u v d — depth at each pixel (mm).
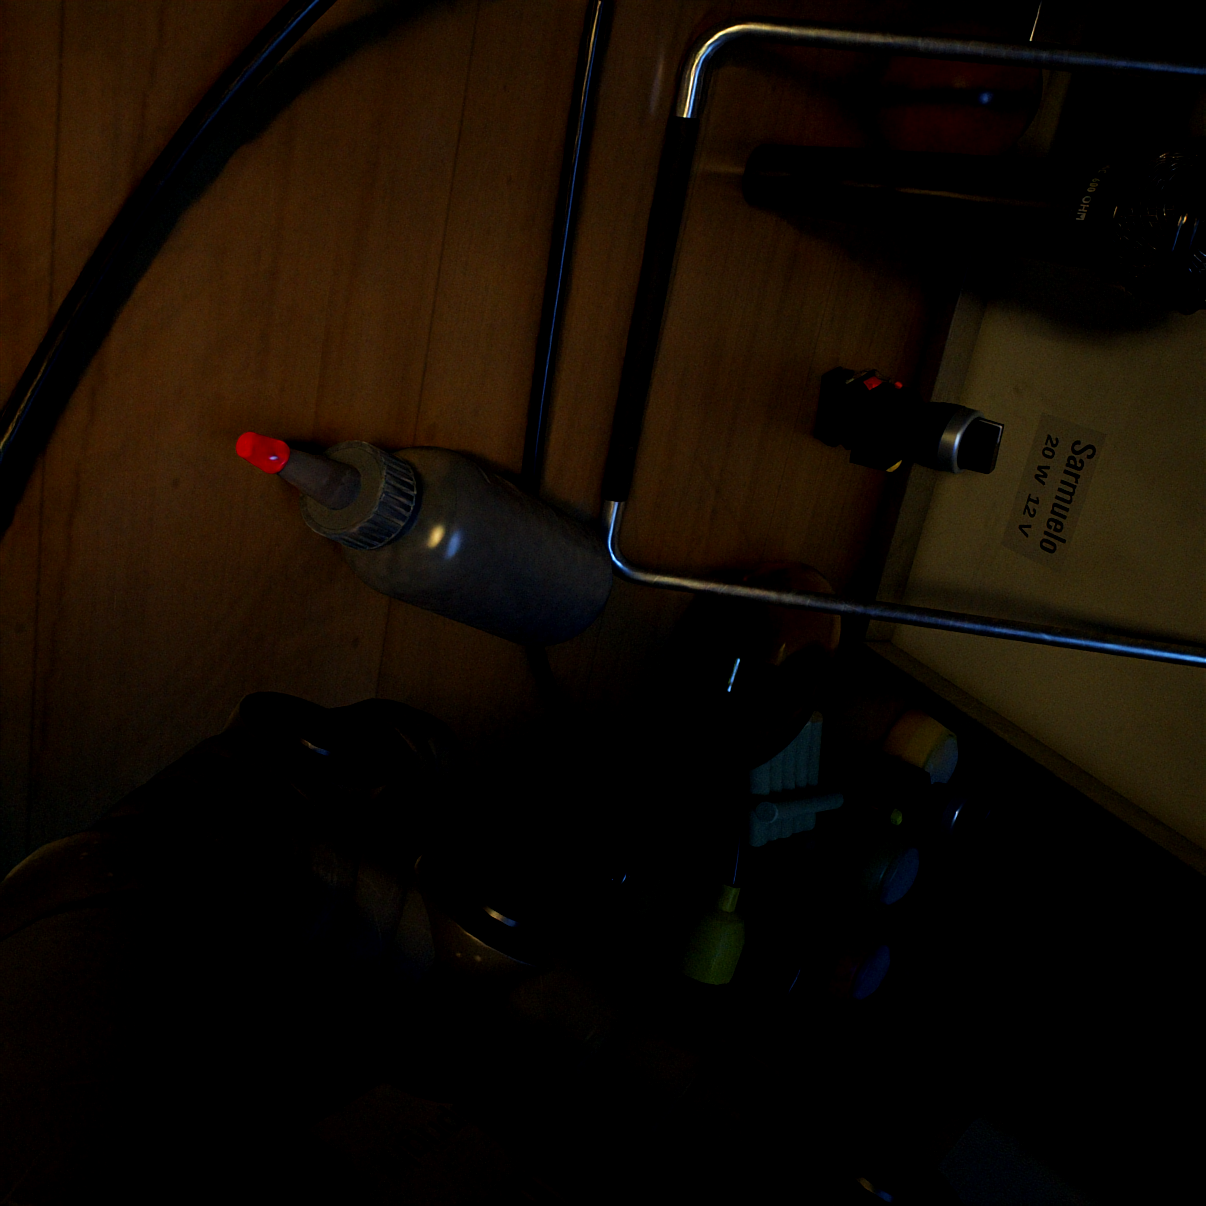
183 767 106
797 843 768
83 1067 68
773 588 471
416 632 420
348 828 119
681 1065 99
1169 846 513
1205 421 513
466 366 391
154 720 348
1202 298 381
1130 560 547
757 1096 99
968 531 641
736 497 552
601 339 438
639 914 633
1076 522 575
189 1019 74
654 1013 103
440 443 395
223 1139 67
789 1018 883
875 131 529
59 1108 66
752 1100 99
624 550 499
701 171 447
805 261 524
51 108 266
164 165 281
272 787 107
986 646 629
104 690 331
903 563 679
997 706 622
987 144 487
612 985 104
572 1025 100
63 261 280
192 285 307
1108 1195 5232
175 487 325
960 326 630
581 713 519
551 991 102
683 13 409
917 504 666
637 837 575
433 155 350
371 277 349
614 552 475
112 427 304
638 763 573
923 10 523
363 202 337
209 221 304
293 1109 323
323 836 105
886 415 544
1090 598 568
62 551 306
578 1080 99
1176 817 526
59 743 326
